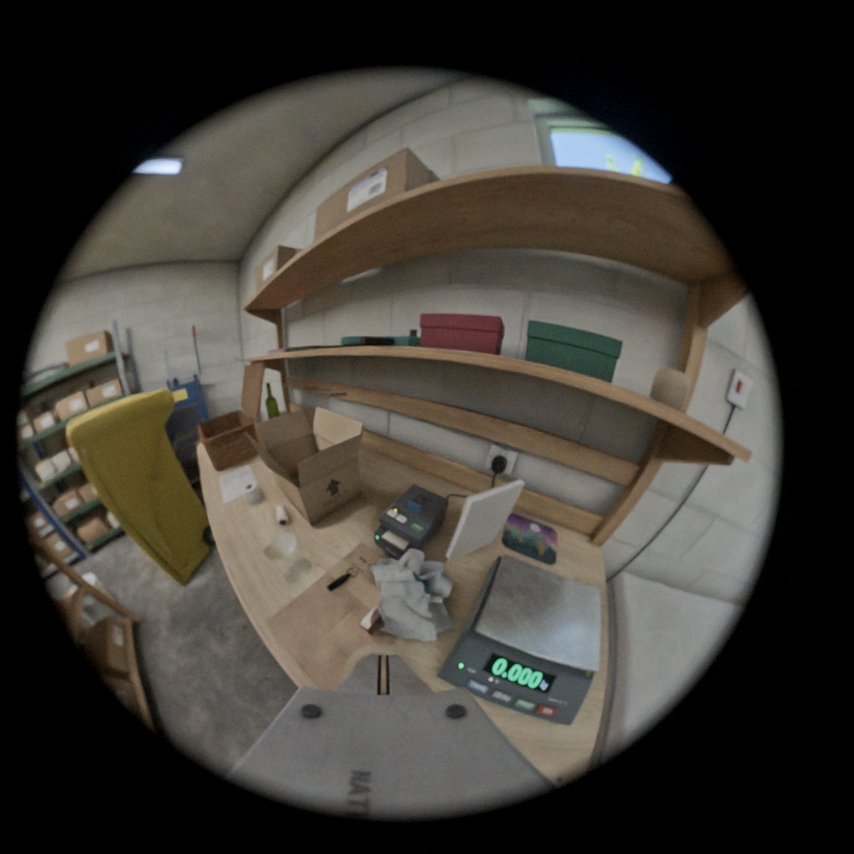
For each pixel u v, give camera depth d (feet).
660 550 0.882
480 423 1.791
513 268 1.136
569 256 0.810
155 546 1.862
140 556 2.220
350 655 0.715
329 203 0.904
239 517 1.540
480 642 0.676
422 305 1.779
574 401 1.295
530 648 0.554
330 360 2.971
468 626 0.799
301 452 2.230
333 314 2.550
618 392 0.528
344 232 0.987
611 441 1.165
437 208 0.702
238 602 2.533
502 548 1.445
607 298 0.788
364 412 2.929
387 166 0.537
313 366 3.323
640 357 0.788
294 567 1.215
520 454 1.779
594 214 0.315
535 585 0.886
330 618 0.910
